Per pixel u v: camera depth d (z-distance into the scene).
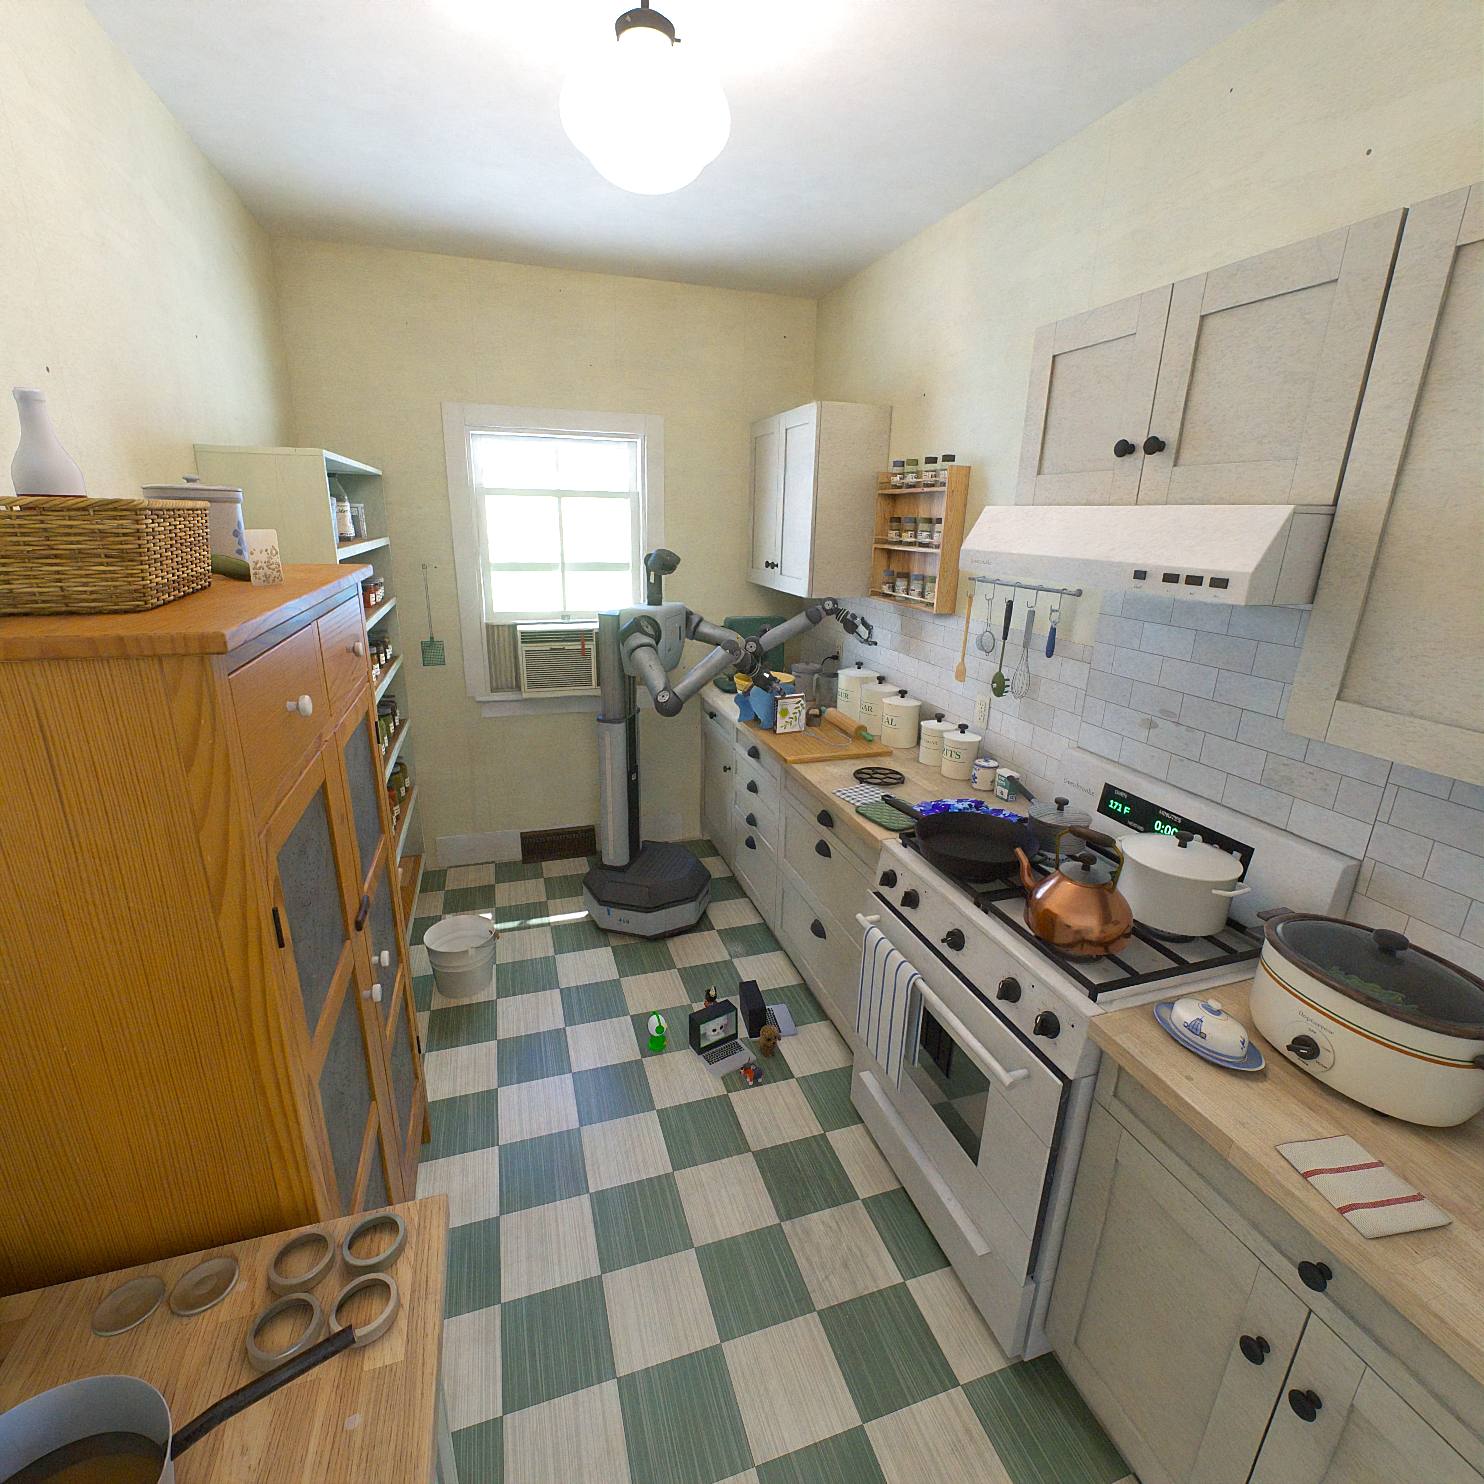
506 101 1.845
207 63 1.703
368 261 2.905
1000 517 1.701
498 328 3.110
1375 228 1.029
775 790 2.842
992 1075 1.503
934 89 1.753
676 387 3.400
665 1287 1.706
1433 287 0.971
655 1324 1.626
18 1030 0.818
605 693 2.951
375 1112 1.403
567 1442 1.413
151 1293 0.860
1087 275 1.936
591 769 3.807
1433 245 0.968
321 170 2.243
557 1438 1.419
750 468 3.575
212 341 2.115
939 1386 1.520
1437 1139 1.028
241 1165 0.947
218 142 2.077
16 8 1.270
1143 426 1.422
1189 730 1.737
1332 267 1.086
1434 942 1.295
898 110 1.848
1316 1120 1.058
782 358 3.511
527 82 1.761
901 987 1.700
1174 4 1.440
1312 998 1.109
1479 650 0.960
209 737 0.789
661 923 3.043
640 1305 1.665
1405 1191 0.940
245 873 0.840
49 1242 0.897
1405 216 1.001
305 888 1.086
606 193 2.371
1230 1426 1.108
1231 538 1.154
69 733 0.753
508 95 1.818
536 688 3.472
